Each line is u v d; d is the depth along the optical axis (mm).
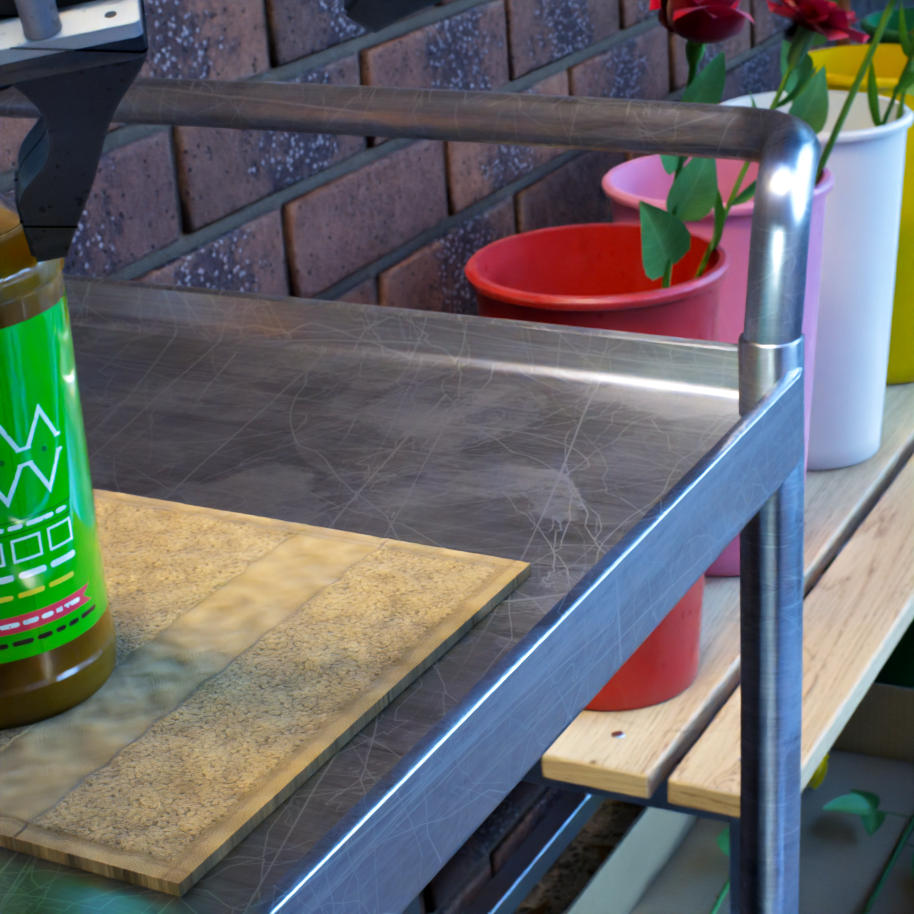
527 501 687
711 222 1401
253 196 1355
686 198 1197
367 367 823
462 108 839
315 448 743
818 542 1575
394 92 857
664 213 1189
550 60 1747
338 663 577
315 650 585
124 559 651
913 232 1821
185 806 508
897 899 1816
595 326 1222
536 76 1740
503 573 626
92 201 1196
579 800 1752
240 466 731
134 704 560
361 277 1513
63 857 491
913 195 1805
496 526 670
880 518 1610
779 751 794
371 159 1504
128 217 1230
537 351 801
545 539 658
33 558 533
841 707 1335
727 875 1872
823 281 1630
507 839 1876
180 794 514
